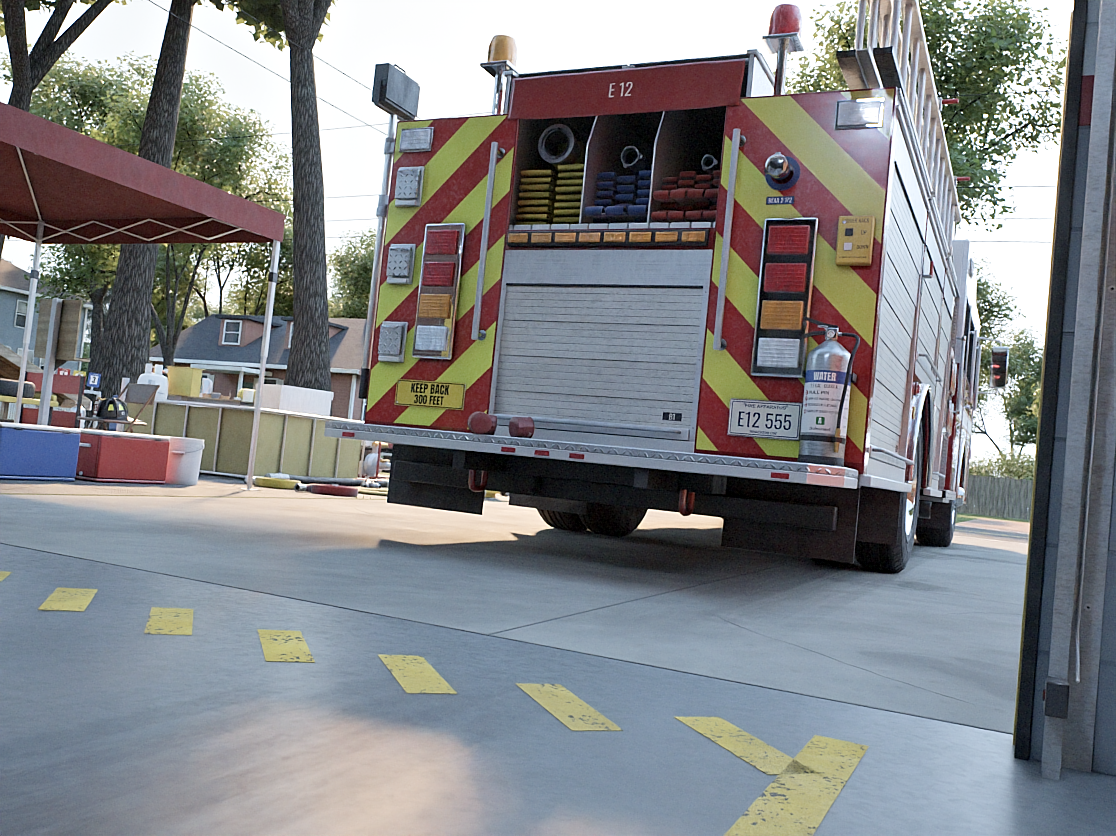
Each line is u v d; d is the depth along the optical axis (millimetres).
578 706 1920
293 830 1181
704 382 4299
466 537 5527
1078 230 1898
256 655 2091
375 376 5036
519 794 1388
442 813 1285
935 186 5513
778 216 4221
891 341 4664
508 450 4188
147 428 10268
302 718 1656
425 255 4926
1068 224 1898
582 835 1257
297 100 17678
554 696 1983
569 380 4594
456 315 4842
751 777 1576
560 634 2699
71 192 8628
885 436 4855
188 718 1592
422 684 1973
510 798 1368
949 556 8480
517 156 4985
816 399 3906
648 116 4997
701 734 1809
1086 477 1855
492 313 4776
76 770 1309
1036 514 1881
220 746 1467
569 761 1565
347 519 5964
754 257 4251
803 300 4112
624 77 4596
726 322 4280
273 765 1406
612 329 4517
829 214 4130
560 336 4626
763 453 4165
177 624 2325
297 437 10258
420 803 1314
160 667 1906
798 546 4285
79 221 9227
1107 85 1795
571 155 4928
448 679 2046
